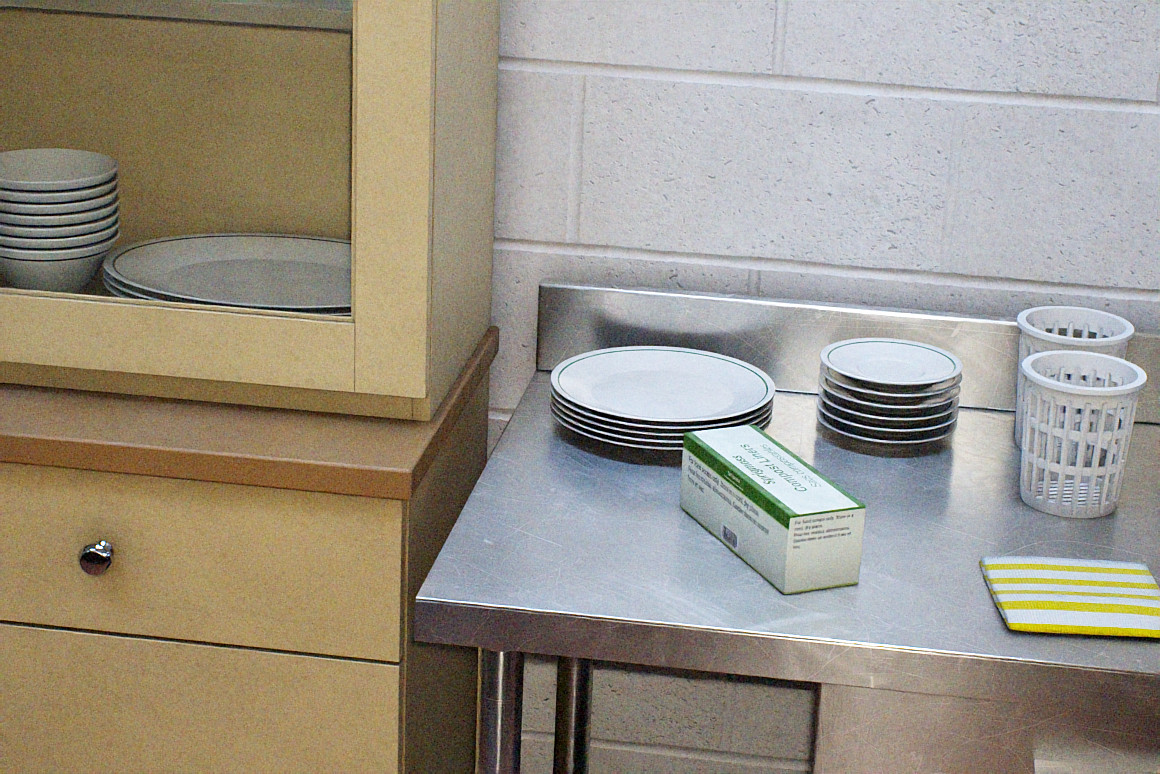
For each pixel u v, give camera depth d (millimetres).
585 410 2265
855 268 2444
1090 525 2140
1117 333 2312
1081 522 2146
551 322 2477
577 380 2343
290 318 2182
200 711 2232
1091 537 2112
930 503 2175
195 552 2176
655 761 2673
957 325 2409
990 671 1872
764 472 2028
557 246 2486
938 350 2363
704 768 2666
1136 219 2381
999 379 2421
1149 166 2361
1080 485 2224
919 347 2375
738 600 1948
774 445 2093
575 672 2539
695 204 2448
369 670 2189
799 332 2438
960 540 2092
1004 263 2417
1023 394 2308
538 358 2493
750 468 2035
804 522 1944
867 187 2413
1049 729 1911
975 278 2427
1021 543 2091
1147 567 2029
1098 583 1990
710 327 2451
